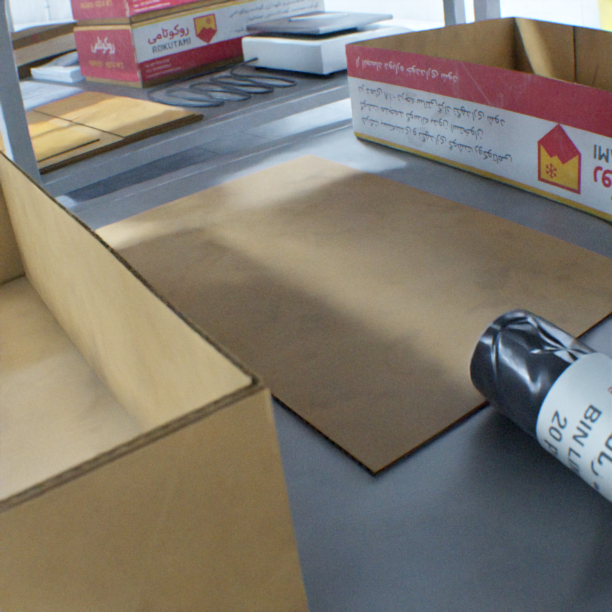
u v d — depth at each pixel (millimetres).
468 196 844
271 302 667
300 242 773
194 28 1687
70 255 516
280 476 298
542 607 348
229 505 288
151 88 1669
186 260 770
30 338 664
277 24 1576
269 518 304
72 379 594
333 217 822
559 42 1128
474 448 470
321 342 599
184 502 274
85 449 510
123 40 1640
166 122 1271
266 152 1081
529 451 458
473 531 406
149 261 780
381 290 662
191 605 299
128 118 1350
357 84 1037
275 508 304
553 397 413
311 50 1473
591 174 739
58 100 1715
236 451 279
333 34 1531
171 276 741
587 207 763
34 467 497
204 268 747
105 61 1768
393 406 514
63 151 1210
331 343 596
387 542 409
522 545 390
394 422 499
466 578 376
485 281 654
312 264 725
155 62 1656
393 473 460
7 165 652
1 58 986
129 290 398
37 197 556
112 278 425
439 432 487
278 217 841
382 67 974
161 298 357
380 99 1007
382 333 599
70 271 537
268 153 1075
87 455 504
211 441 270
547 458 450
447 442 479
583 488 420
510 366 446
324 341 600
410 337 589
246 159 1063
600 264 656
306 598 380
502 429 482
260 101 1384
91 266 466
